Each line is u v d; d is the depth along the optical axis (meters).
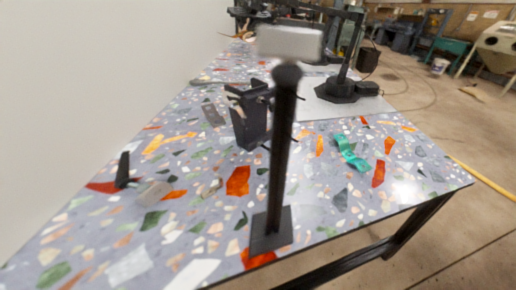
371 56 2.790
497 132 1.793
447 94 2.612
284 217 0.296
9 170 0.213
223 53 1.075
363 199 0.355
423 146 0.539
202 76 0.749
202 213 0.291
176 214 0.285
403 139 0.556
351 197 0.355
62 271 0.214
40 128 0.240
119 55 0.360
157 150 0.388
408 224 0.588
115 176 0.325
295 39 0.123
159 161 0.365
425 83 2.947
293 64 0.140
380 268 0.682
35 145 0.236
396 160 0.468
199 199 0.310
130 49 0.388
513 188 1.149
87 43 0.297
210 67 0.850
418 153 0.506
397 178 0.415
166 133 0.435
